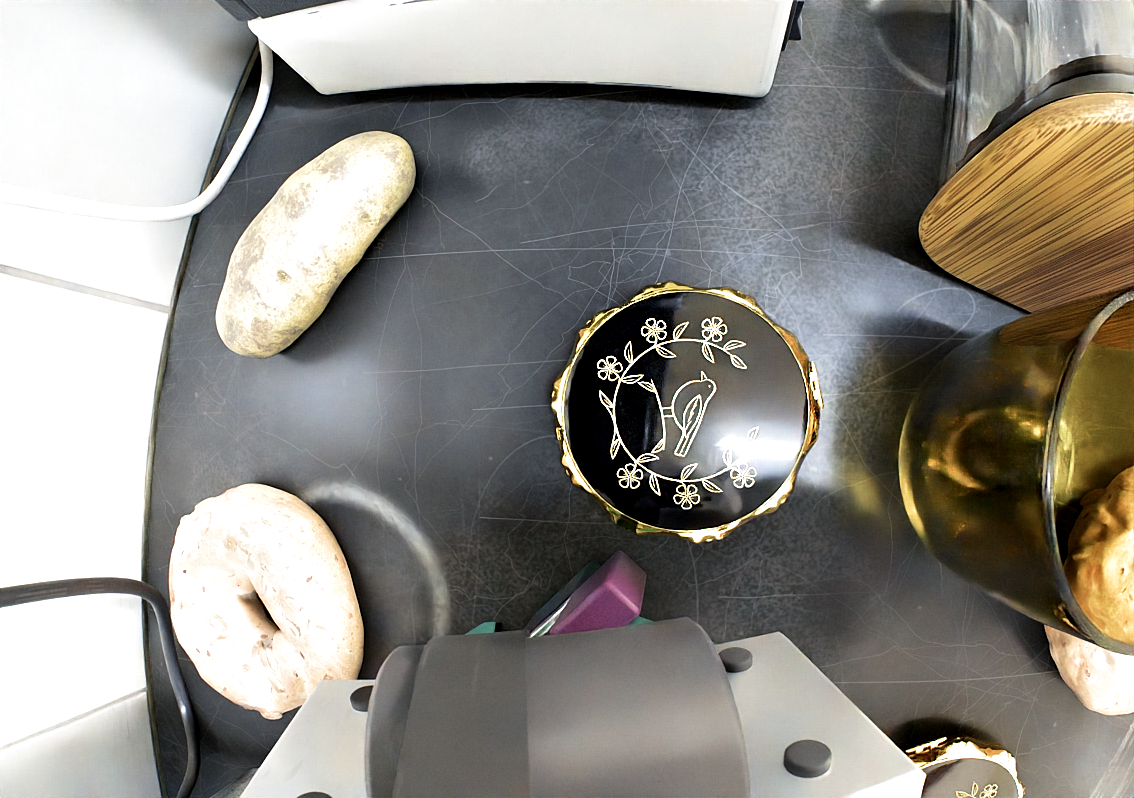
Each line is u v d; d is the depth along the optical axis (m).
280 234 0.156
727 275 0.165
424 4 0.130
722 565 0.159
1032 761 0.130
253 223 0.165
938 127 0.155
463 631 0.171
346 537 0.181
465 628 0.171
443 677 0.057
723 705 0.053
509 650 0.062
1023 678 0.135
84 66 0.129
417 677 0.057
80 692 0.155
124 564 0.188
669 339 0.153
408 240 0.185
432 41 0.149
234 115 0.210
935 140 0.155
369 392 0.183
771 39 0.126
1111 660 0.104
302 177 0.157
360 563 0.180
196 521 0.161
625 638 0.065
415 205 0.186
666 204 0.170
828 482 0.155
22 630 0.132
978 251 0.126
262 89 0.198
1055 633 0.123
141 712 0.190
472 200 0.182
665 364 0.152
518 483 0.172
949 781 0.125
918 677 0.144
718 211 0.167
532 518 0.170
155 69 0.161
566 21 0.134
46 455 0.148
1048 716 0.131
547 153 0.179
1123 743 0.121
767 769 0.053
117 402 0.182
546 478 0.170
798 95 0.165
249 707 0.156
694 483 0.149
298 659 0.155
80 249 0.152
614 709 0.053
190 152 0.194
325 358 0.188
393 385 0.182
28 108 0.113
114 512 0.183
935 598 0.145
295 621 0.153
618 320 0.157
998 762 0.122
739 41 0.130
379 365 0.184
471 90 0.187
